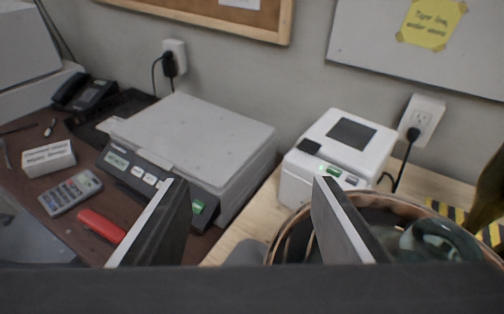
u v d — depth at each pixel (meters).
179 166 0.660
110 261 0.065
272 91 0.853
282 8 0.674
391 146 0.540
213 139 0.742
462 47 0.529
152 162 0.674
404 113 0.633
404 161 0.589
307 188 0.515
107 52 1.235
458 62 0.545
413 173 0.688
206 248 0.676
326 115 0.612
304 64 0.746
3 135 0.997
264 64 0.816
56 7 1.263
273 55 0.783
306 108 0.819
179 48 0.934
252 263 0.493
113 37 1.150
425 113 0.606
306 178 0.506
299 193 0.537
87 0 1.111
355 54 0.643
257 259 0.499
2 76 1.037
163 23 0.950
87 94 1.144
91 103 1.108
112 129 0.765
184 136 0.749
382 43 0.600
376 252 0.067
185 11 0.852
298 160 0.507
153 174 0.699
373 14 0.579
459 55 0.538
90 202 0.775
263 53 0.797
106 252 0.661
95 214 0.676
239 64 0.866
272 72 0.816
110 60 1.257
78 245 0.673
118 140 0.764
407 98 0.650
